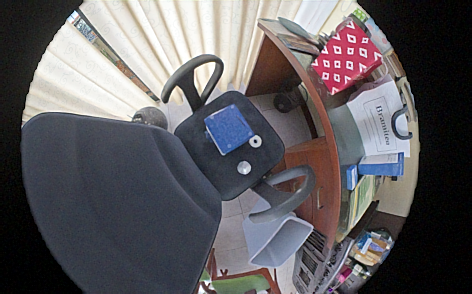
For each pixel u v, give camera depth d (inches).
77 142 3.90
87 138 4.79
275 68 25.09
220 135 13.76
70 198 1.97
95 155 5.14
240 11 11.61
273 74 28.03
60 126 2.22
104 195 4.57
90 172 4.33
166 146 14.17
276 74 28.10
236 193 20.28
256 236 22.51
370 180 6.77
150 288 2.01
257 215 12.19
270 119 39.95
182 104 41.07
